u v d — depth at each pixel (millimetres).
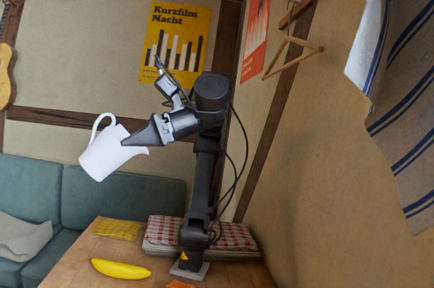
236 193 1336
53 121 1813
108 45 1799
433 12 251
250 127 1228
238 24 1863
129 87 1843
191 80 1875
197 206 692
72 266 615
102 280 587
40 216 1556
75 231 1611
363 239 381
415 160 293
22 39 1726
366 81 251
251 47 1391
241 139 1384
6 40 1709
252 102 1246
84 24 1765
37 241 1238
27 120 1791
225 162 1773
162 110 1879
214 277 689
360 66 244
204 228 709
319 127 586
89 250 716
